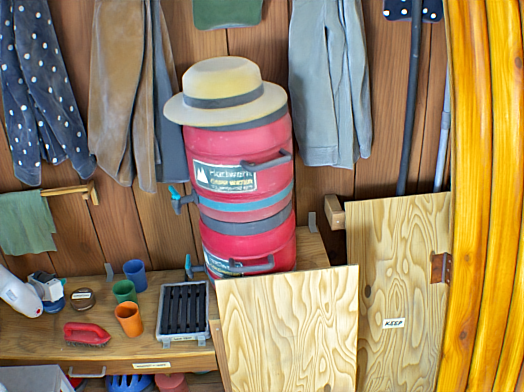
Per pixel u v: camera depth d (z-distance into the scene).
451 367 1.221
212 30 1.170
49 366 1.213
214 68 0.951
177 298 1.451
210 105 0.948
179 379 1.465
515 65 0.986
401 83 1.303
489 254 1.135
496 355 1.231
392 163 1.456
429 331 1.495
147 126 1.147
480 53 0.975
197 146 1.012
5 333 1.339
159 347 1.302
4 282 1.123
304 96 1.185
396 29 1.207
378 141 1.407
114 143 1.172
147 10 1.003
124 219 1.479
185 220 1.503
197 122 0.931
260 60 1.231
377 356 1.499
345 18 1.033
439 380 1.245
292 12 1.087
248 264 1.164
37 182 1.244
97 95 1.133
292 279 1.176
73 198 1.415
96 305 1.463
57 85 1.118
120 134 1.146
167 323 1.356
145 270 1.608
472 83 0.993
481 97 1.004
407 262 1.435
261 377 1.271
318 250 1.441
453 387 1.243
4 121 1.236
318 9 1.053
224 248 1.149
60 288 1.338
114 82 1.063
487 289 1.162
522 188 1.092
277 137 1.012
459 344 1.196
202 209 1.132
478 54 0.974
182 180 1.255
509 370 1.252
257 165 0.971
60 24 1.102
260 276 1.167
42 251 1.413
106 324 1.386
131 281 1.418
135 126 1.164
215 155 1.005
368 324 1.470
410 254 1.430
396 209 1.396
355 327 1.240
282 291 1.185
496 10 0.948
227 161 1.000
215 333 1.249
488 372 1.242
